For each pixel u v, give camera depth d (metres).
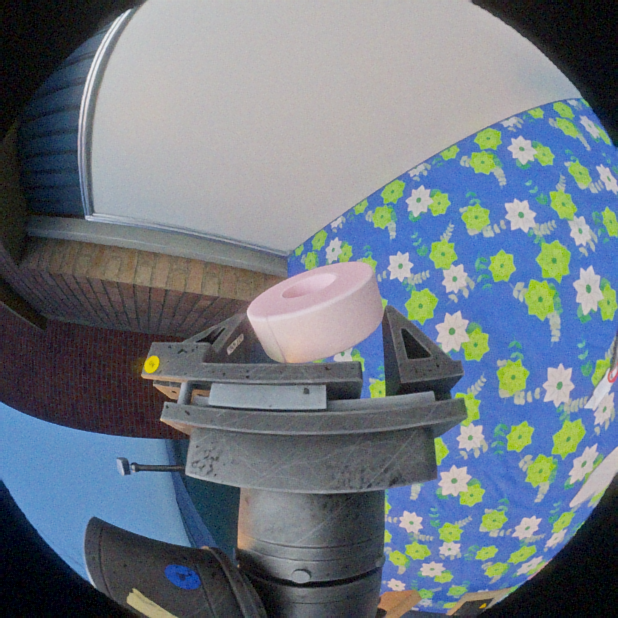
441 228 0.406
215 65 0.207
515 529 0.143
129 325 1.446
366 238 0.569
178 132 0.329
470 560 0.174
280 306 0.113
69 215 1.213
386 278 0.510
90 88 0.114
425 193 0.436
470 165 0.342
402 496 0.377
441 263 0.405
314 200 0.590
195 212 0.586
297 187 0.540
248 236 0.735
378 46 0.181
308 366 0.080
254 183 0.513
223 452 0.066
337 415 0.068
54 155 0.280
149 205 0.515
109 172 0.358
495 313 0.312
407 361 0.102
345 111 0.330
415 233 0.456
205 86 0.245
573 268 0.188
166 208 0.544
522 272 0.273
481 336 0.329
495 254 0.315
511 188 0.276
